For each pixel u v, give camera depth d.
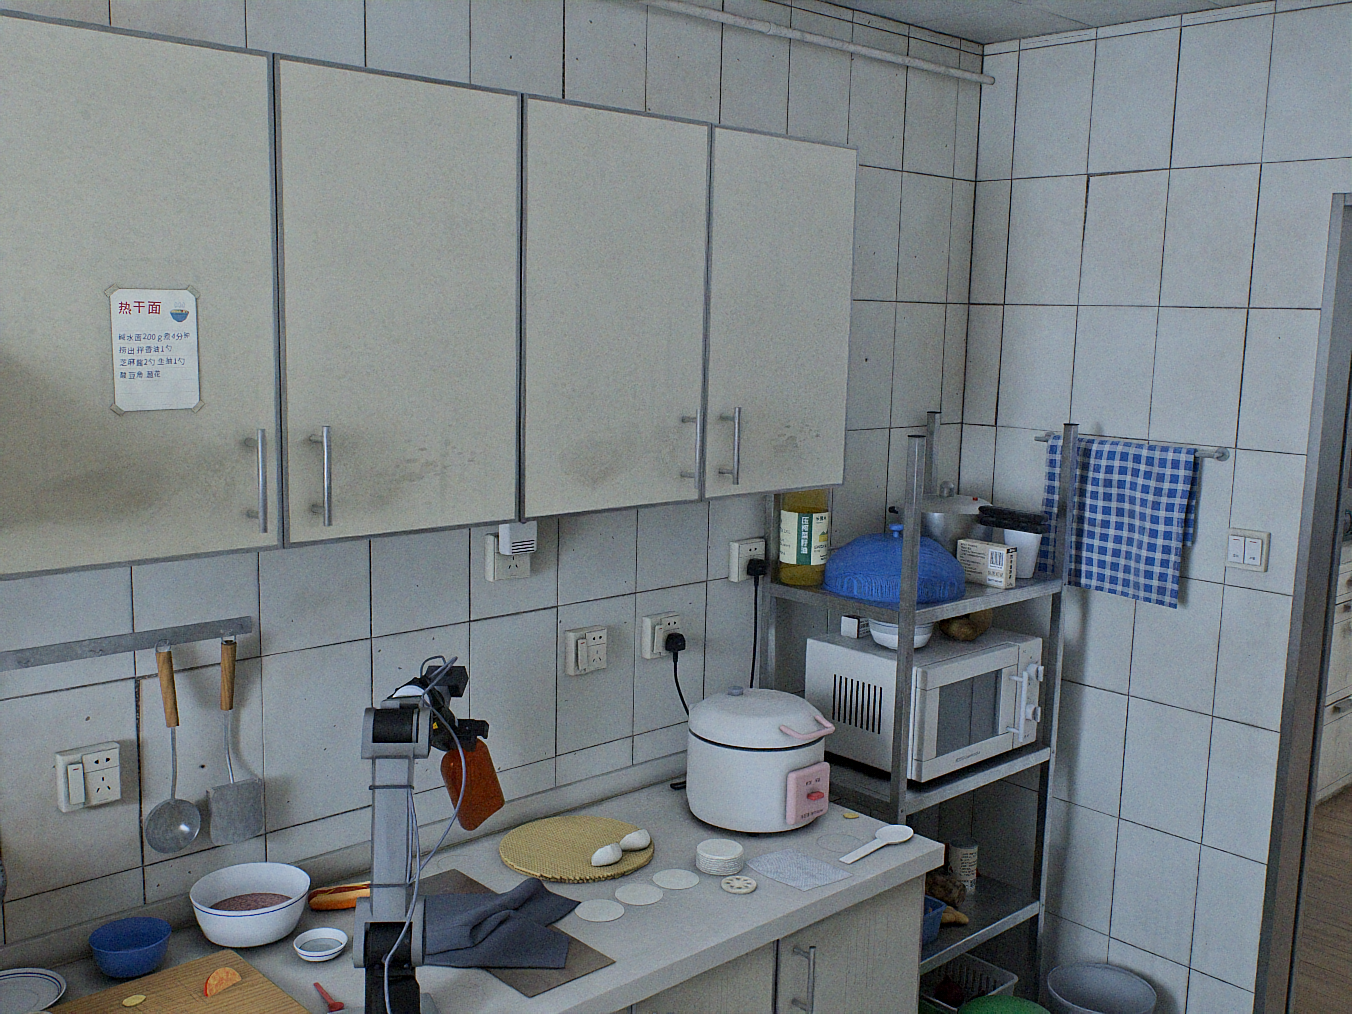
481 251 1.938
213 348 1.681
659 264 2.178
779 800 2.473
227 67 1.648
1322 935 3.890
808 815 2.490
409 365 1.879
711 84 2.640
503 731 2.489
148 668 2.007
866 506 3.152
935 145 3.156
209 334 1.675
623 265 2.126
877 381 3.120
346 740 2.259
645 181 2.135
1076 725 3.207
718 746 2.480
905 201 3.106
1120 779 3.133
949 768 2.824
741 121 2.709
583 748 2.634
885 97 3.009
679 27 2.564
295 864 2.204
